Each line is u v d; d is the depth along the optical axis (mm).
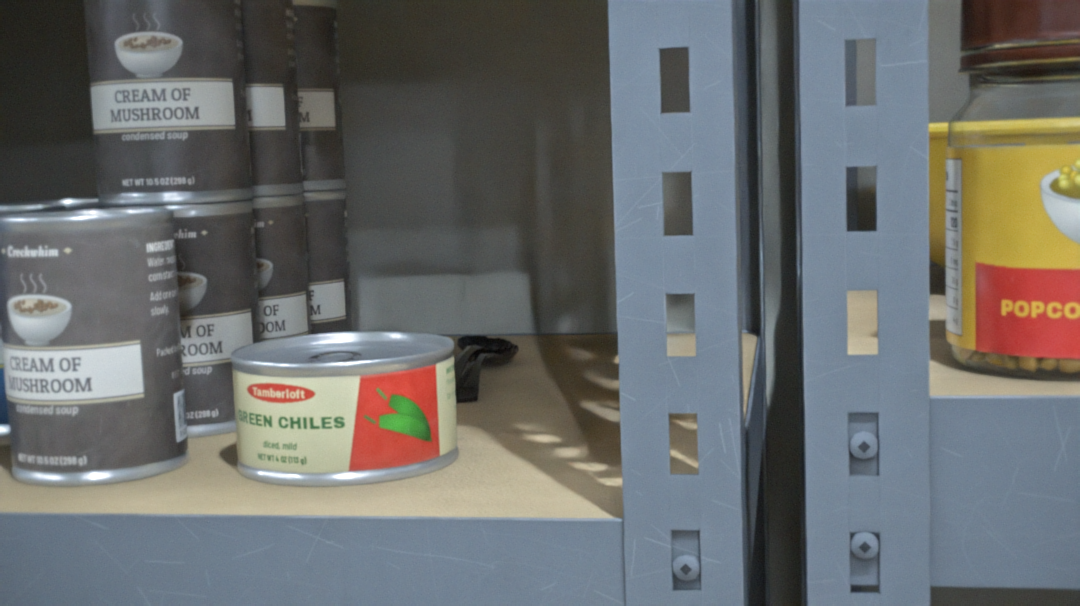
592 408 657
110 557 491
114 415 537
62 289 527
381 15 931
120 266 533
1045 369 463
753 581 915
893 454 439
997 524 439
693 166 439
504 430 613
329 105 757
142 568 489
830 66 428
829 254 435
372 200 947
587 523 460
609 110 914
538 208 929
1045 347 456
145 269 541
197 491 521
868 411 439
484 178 933
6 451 606
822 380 440
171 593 488
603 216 923
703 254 442
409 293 951
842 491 443
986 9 466
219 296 622
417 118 935
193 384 619
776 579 933
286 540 479
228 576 484
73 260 526
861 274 434
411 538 471
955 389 453
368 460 523
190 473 551
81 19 966
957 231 483
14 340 537
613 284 927
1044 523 436
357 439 521
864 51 883
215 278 620
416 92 933
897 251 432
